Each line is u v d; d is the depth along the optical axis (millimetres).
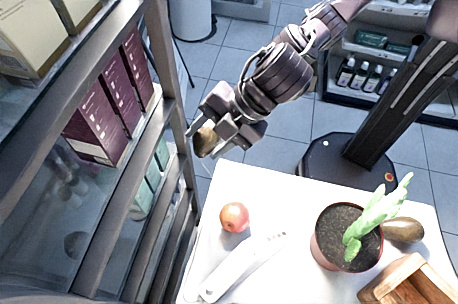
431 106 1836
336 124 1918
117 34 321
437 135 1889
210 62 2227
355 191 726
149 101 551
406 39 1718
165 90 567
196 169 1711
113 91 414
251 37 2407
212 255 633
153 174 663
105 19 336
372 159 1375
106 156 448
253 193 715
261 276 610
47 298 289
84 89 283
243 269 598
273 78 366
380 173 1428
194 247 641
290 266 622
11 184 216
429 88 946
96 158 467
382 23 1772
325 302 581
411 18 1701
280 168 1726
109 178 555
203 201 1601
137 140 523
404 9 1395
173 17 2218
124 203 457
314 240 566
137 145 517
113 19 336
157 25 436
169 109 564
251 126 440
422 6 1394
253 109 418
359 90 1892
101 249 416
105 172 562
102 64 304
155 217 682
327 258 538
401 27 1760
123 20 335
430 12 661
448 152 1813
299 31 412
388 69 2022
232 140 486
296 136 1857
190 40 2339
